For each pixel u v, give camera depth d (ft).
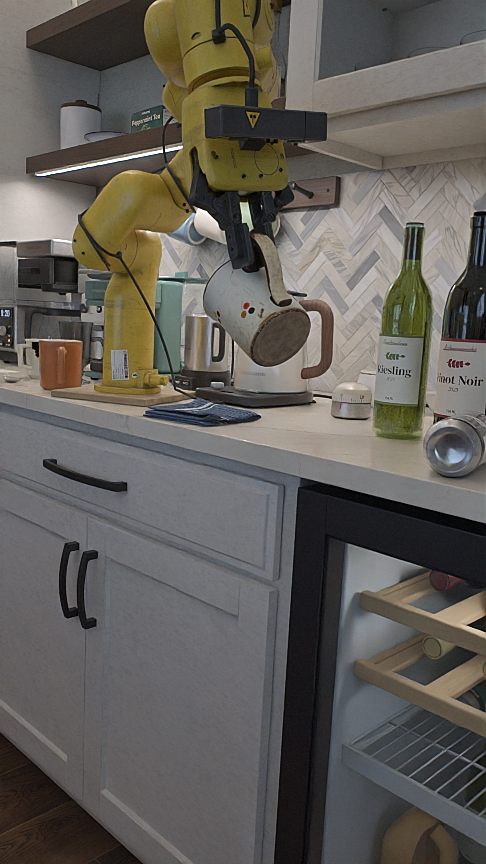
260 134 2.209
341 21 4.542
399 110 3.825
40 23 6.814
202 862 3.830
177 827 3.963
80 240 4.155
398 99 3.748
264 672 3.345
